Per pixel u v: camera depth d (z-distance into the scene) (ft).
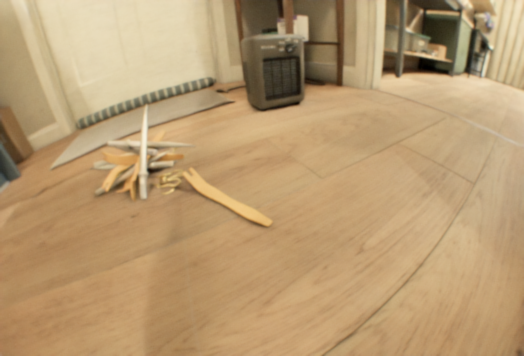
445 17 5.173
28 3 1.298
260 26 3.624
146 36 2.865
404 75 4.611
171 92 3.355
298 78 1.982
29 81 1.820
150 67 3.209
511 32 7.125
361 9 2.132
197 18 3.155
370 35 2.304
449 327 0.385
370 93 2.594
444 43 5.789
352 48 2.644
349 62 2.819
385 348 0.394
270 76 1.885
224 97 2.670
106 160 1.066
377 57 2.529
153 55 3.130
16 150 1.856
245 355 0.423
